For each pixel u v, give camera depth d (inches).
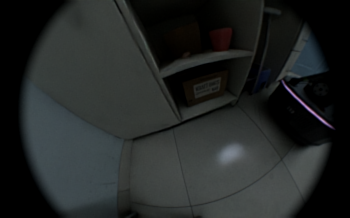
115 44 3.35
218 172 9.52
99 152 9.32
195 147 14.49
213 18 7.53
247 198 4.24
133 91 7.44
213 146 13.22
